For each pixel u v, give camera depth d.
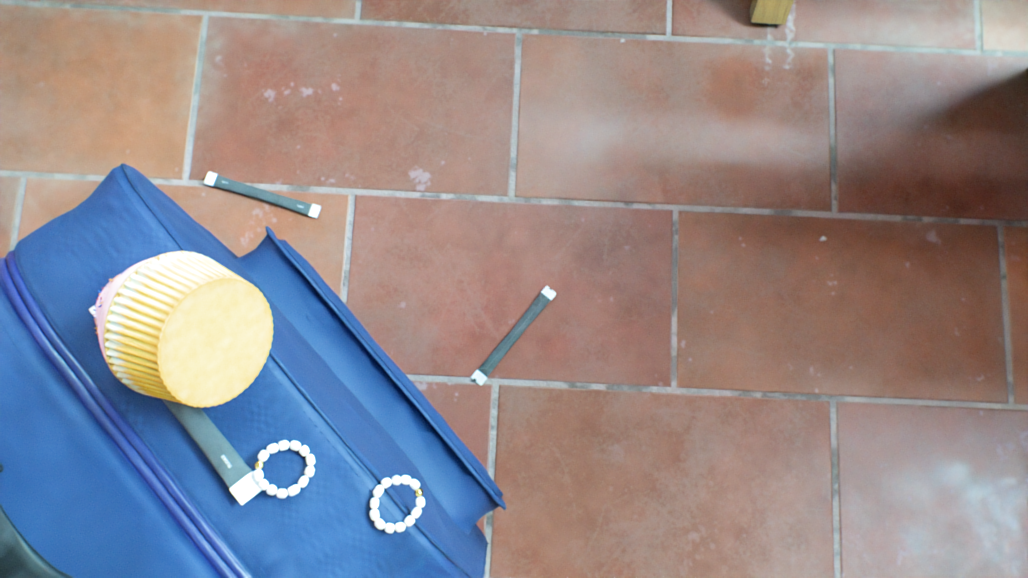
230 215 0.882
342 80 0.913
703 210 0.892
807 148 0.906
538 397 0.851
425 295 0.869
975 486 0.842
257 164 0.893
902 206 0.895
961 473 0.844
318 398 0.428
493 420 0.847
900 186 0.899
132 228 0.430
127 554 0.397
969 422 0.854
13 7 0.922
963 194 0.899
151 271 0.370
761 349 0.864
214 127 0.900
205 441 0.399
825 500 0.837
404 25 0.927
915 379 0.860
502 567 0.820
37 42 0.915
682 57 0.924
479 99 0.911
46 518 0.399
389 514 0.408
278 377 0.411
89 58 0.913
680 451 0.843
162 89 0.907
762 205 0.893
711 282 0.876
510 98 0.912
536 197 0.892
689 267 0.879
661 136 0.906
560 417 0.848
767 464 0.842
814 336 0.867
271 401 0.410
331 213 0.884
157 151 0.894
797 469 0.842
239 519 0.400
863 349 0.866
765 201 0.894
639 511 0.832
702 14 0.934
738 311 0.871
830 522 0.833
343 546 0.404
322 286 0.680
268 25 0.923
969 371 0.863
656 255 0.881
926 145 0.909
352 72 0.915
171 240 0.426
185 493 0.402
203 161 0.893
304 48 0.919
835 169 0.903
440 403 0.849
